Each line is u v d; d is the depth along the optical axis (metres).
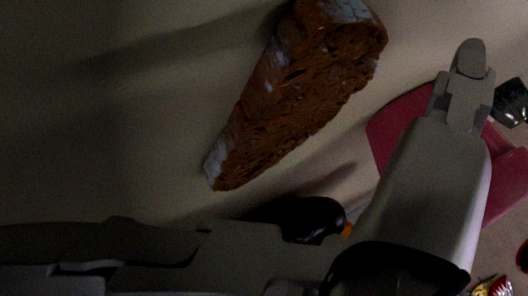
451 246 0.138
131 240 0.135
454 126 0.177
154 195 0.285
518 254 5.586
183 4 0.158
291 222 0.441
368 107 0.369
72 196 0.235
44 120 0.176
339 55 0.224
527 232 5.677
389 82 0.344
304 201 0.469
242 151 0.265
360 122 0.393
